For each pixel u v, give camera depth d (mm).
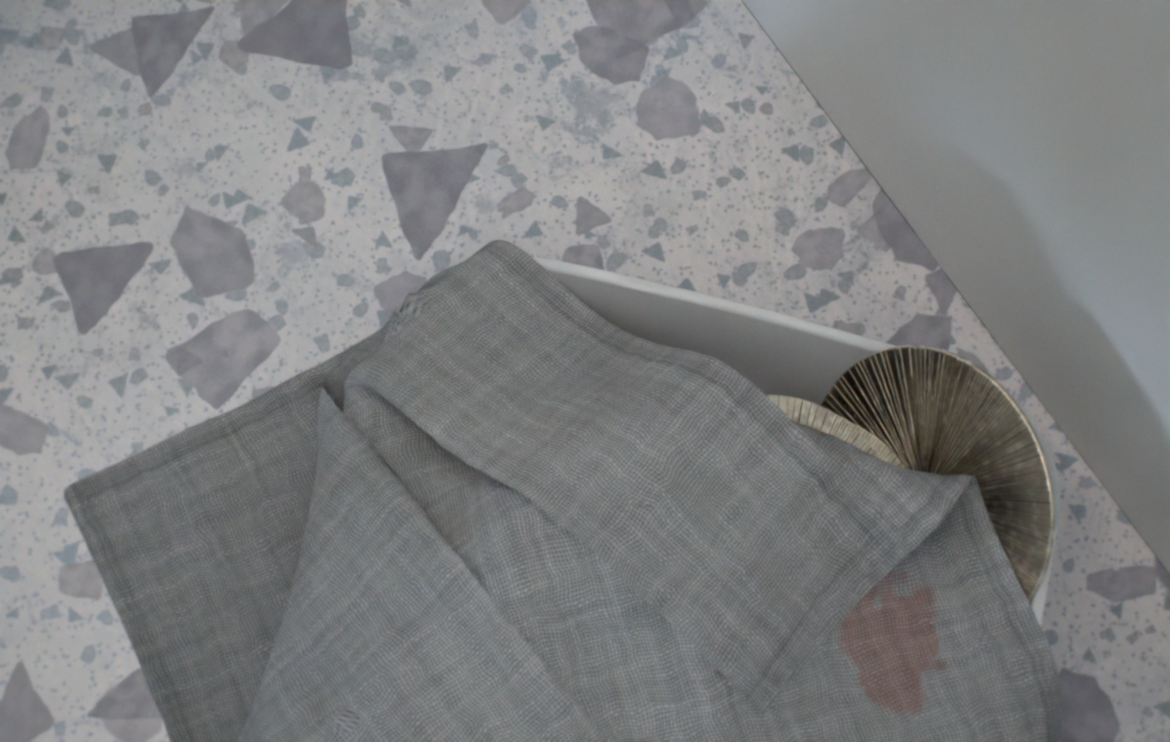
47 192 1038
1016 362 1009
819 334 946
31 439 1003
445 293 947
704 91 1054
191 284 1025
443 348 934
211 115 1049
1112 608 981
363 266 1027
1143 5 761
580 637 875
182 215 1035
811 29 1014
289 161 1043
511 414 913
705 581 879
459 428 909
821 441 897
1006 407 906
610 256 1029
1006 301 984
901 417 936
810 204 1037
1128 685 971
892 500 898
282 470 997
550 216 1035
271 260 1028
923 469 933
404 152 1044
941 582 914
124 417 1006
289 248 1030
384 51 1059
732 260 1029
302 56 1059
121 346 1016
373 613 888
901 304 1022
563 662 874
